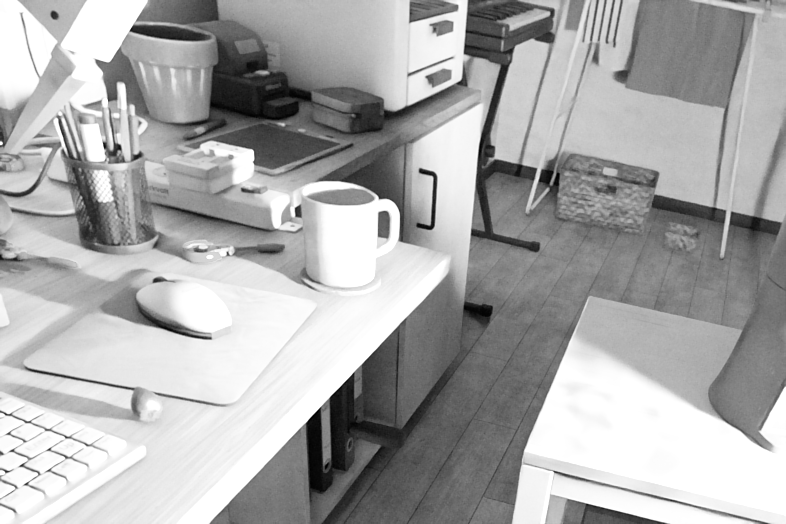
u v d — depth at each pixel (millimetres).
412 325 1773
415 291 920
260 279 879
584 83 3551
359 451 1785
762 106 3439
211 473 604
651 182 3554
